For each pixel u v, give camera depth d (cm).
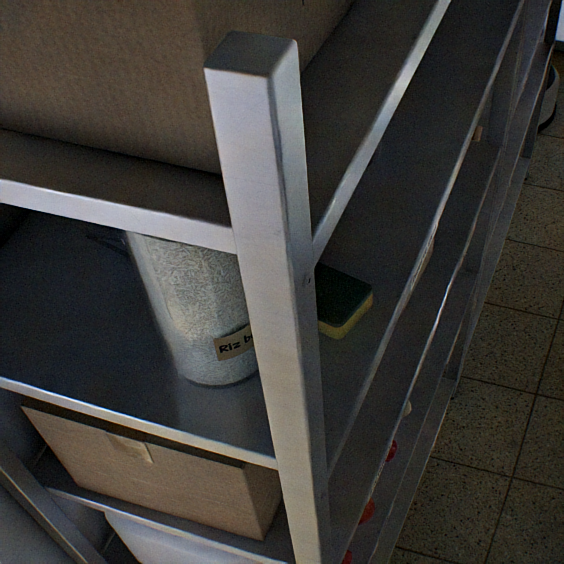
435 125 109.2
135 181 55.1
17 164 57.2
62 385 87.4
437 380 176.2
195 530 114.7
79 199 55.0
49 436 104.9
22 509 125.8
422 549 216.3
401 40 63.2
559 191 295.8
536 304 264.8
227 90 37.7
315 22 59.8
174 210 53.1
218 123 39.7
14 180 56.2
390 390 127.1
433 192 101.4
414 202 100.6
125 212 54.4
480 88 113.7
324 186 53.6
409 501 213.3
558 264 274.5
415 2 66.6
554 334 256.9
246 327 78.6
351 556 147.4
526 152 289.5
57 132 57.5
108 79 51.2
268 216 44.2
